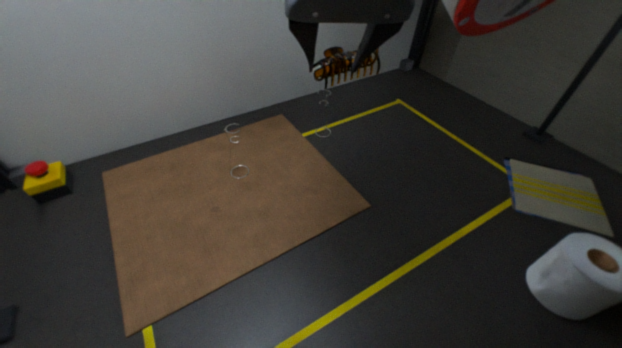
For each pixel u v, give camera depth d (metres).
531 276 0.520
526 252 0.576
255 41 0.796
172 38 0.687
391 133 0.854
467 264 0.556
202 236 0.589
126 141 0.785
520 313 0.492
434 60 1.368
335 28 0.902
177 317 0.482
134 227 0.603
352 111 0.937
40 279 0.526
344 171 0.736
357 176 0.724
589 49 0.976
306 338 0.461
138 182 0.695
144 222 0.612
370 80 1.092
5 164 0.671
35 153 0.690
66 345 0.451
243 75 0.841
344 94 1.015
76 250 0.569
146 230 0.598
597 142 1.043
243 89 0.869
